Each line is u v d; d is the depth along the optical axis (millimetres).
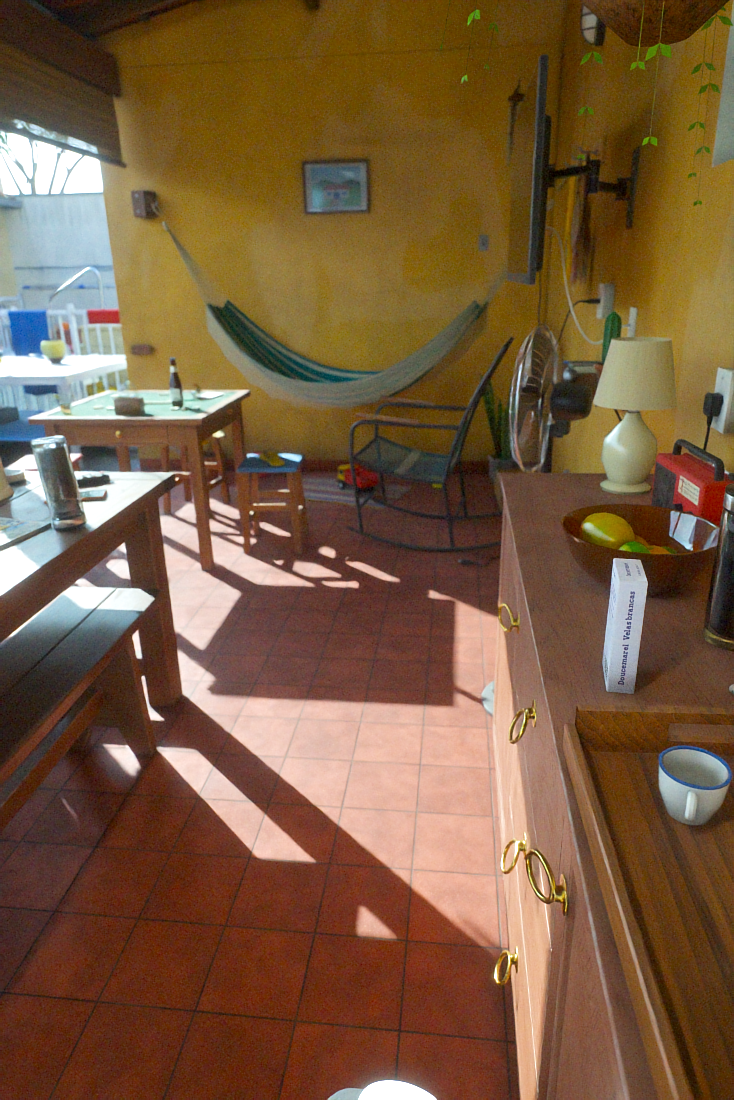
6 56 3451
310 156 4550
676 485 1409
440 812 1930
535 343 2016
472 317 4025
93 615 2059
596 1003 634
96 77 4229
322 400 4323
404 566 3545
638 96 2382
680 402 1864
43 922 1626
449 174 4498
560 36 4181
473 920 1607
